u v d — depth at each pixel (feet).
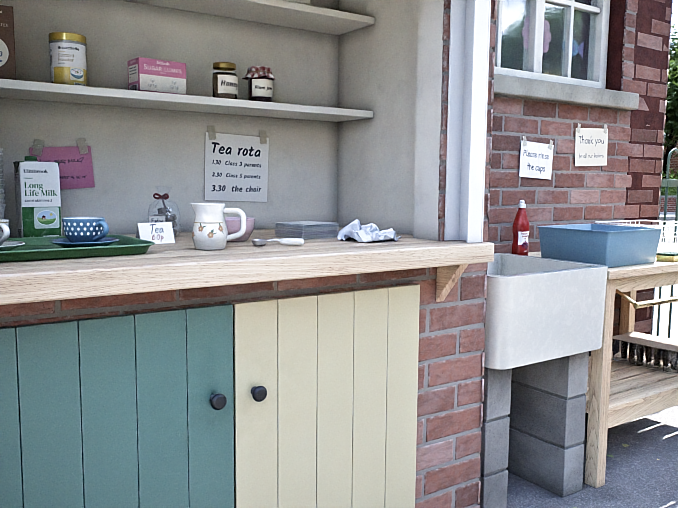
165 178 6.208
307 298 4.858
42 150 5.578
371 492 5.388
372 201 6.795
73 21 5.630
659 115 10.925
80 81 5.254
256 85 6.140
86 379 4.012
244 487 4.709
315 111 6.304
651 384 8.656
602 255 7.549
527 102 9.087
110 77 5.843
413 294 5.442
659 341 9.595
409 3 6.160
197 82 6.296
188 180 6.338
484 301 6.027
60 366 3.919
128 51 5.909
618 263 7.662
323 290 5.018
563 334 6.854
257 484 4.767
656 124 10.901
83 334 3.976
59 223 5.329
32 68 5.487
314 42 6.978
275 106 6.058
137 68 5.506
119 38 5.855
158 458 4.321
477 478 6.219
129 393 4.170
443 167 5.587
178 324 4.310
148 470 4.290
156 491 4.336
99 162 5.858
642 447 8.890
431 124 5.667
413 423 5.580
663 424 9.750
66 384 3.948
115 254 4.312
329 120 7.059
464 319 5.914
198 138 6.354
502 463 6.796
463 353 5.954
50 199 5.268
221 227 4.718
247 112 6.317
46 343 3.863
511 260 8.254
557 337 6.802
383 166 6.613
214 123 6.432
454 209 5.671
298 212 7.065
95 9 5.720
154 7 6.002
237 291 4.609
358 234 5.394
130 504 4.244
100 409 4.077
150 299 4.260
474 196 5.430
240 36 6.499
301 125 6.984
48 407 3.903
